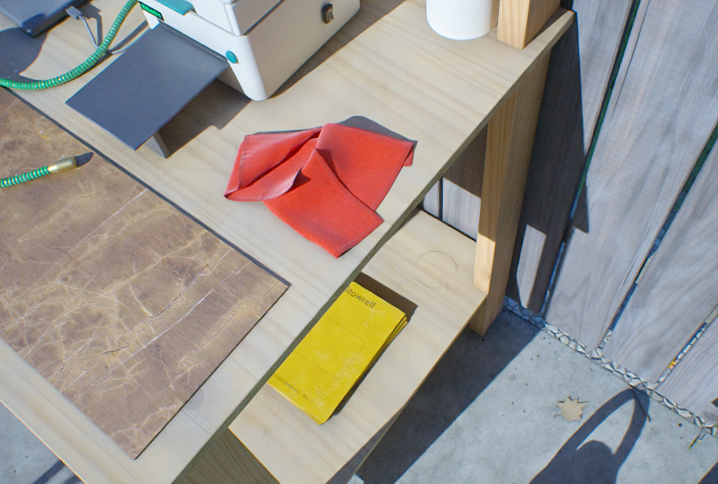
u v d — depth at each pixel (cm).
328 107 83.0
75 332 70.7
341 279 71.5
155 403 66.3
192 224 76.0
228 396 66.3
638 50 86.1
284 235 74.7
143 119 76.8
